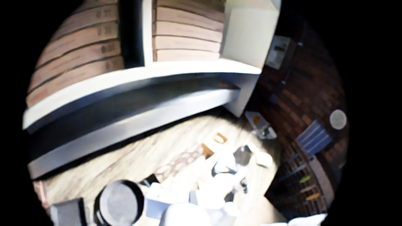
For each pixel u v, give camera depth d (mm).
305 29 297
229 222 103
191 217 100
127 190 429
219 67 377
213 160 611
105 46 160
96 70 184
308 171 466
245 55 631
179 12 198
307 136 477
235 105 927
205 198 159
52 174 342
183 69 301
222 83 801
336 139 268
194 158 574
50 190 269
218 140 695
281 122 777
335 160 252
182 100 541
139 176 497
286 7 326
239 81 792
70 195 317
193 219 97
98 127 353
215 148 673
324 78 310
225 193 470
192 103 582
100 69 188
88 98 448
